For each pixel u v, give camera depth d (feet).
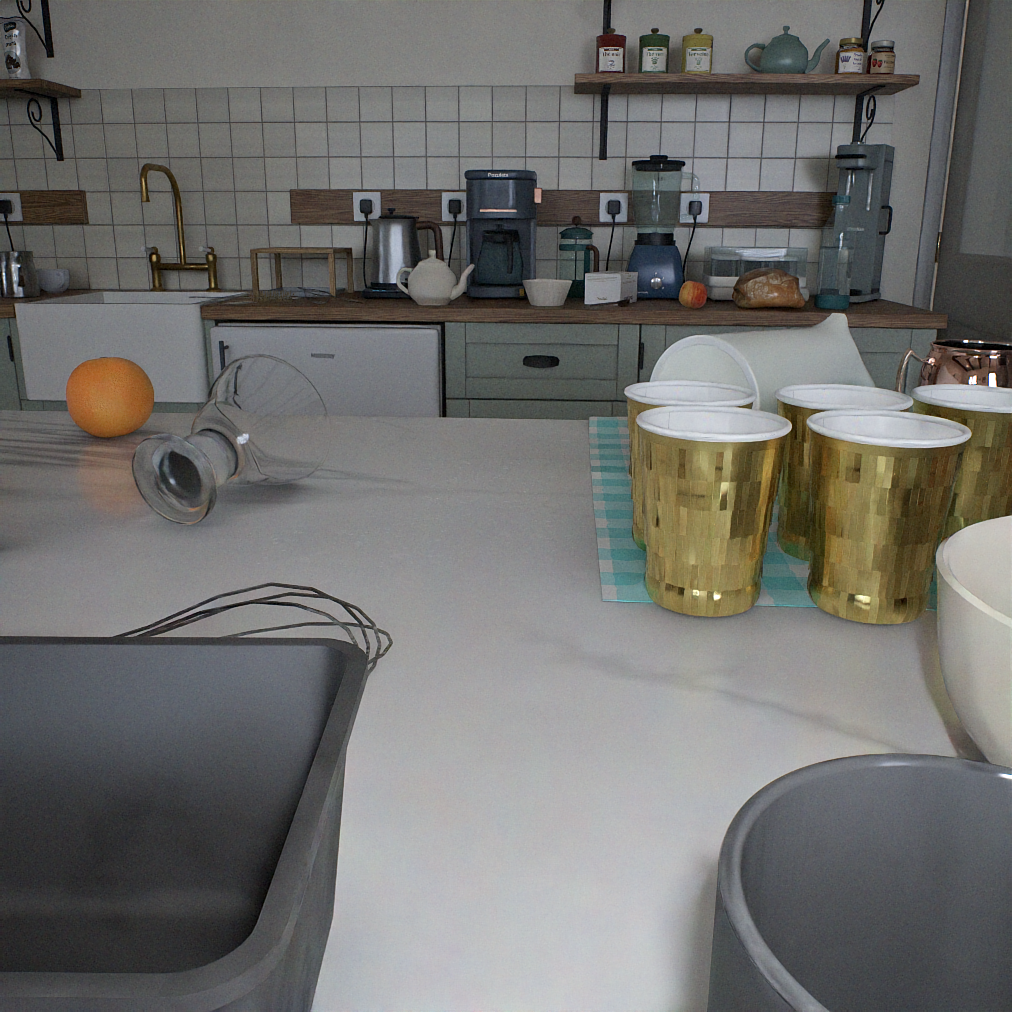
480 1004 0.781
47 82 8.702
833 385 1.904
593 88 8.666
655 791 1.081
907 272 9.356
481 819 1.028
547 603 1.619
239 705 0.851
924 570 1.510
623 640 1.476
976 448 1.726
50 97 9.224
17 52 8.899
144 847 0.876
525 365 7.866
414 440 2.836
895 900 0.655
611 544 1.912
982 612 0.882
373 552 1.866
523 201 8.418
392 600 1.628
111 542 1.914
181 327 7.925
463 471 2.483
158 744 0.857
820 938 0.655
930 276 9.317
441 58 9.066
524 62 9.031
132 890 0.882
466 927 0.868
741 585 1.547
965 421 1.720
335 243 9.586
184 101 9.286
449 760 1.142
